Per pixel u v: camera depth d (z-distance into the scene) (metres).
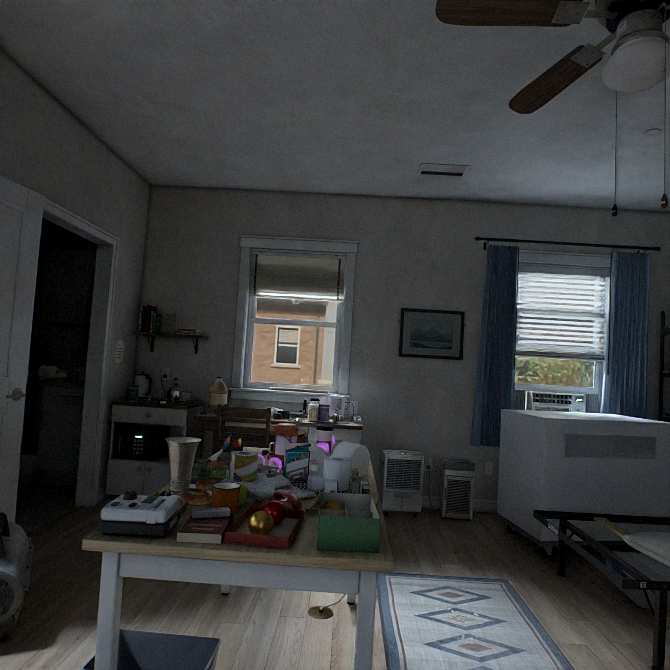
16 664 1.787
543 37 2.194
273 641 2.061
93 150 3.454
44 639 1.959
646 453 3.545
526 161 3.492
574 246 4.329
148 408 3.873
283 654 1.972
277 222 4.400
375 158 3.603
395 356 4.308
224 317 4.361
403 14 2.108
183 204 4.428
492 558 3.148
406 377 4.295
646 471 3.275
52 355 4.781
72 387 4.133
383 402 4.287
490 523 3.894
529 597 2.612
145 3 2.125
